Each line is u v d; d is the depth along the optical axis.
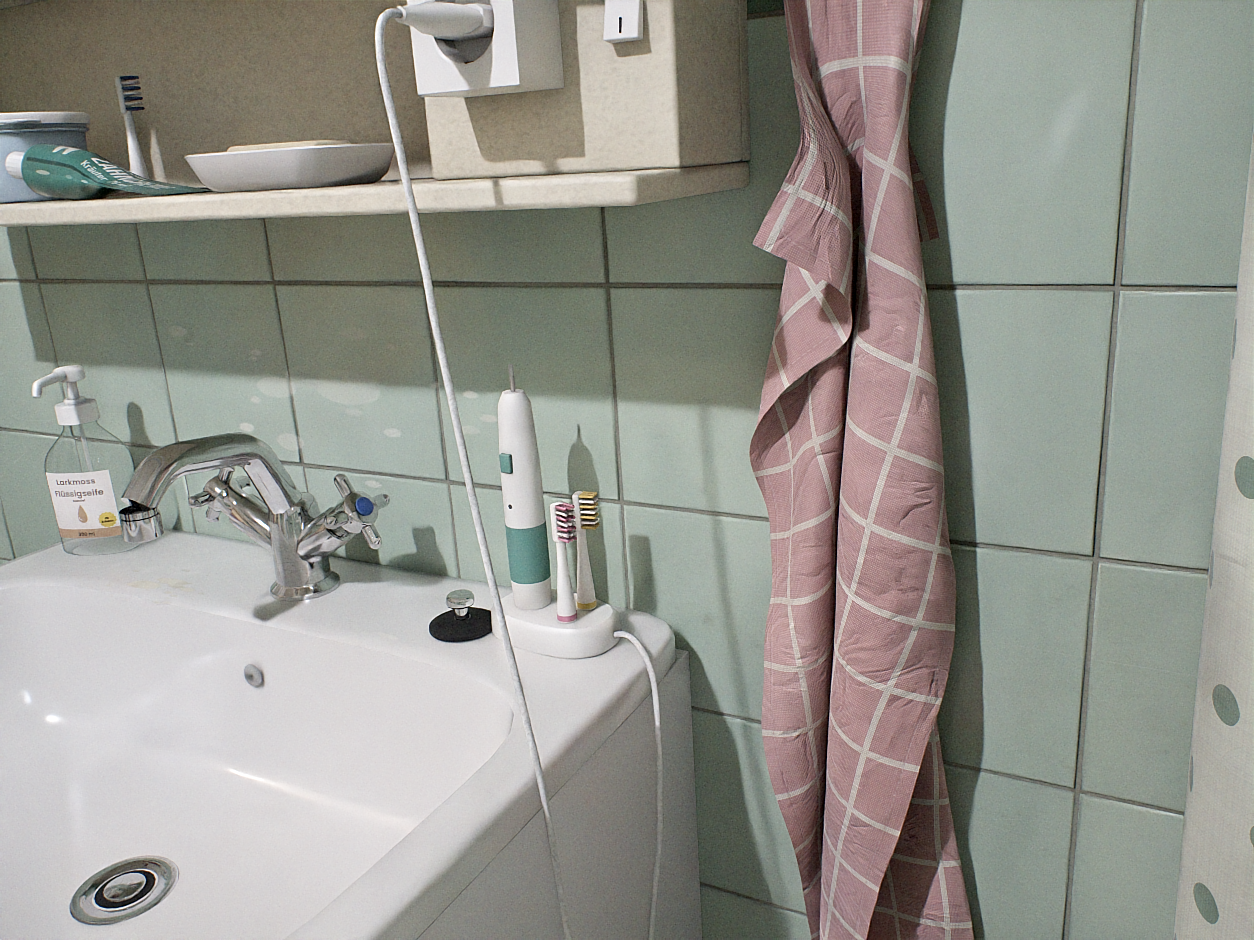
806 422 0.609
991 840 0.664
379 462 0.824
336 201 0.575
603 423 0.713
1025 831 0.651
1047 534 0.591
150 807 0.778
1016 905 0.669
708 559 0.704
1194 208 0.511
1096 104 0.519
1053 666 0.612
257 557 0.885
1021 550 0.603
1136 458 0.557
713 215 0.631
